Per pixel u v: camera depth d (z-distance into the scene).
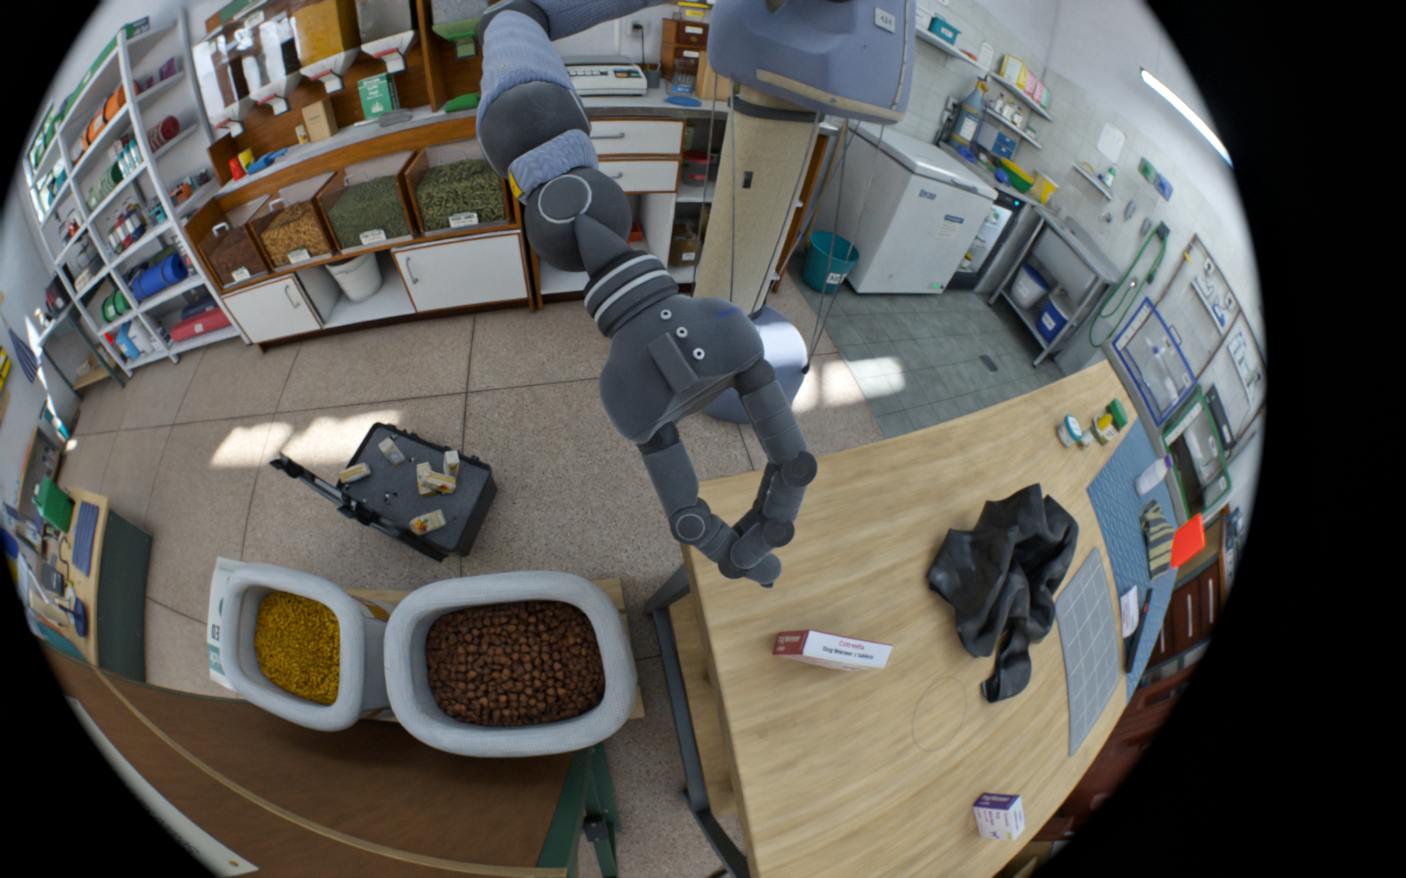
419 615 0.484
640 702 0.747
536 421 1.392
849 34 0.484
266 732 0.304
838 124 1.702
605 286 0.235
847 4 0.443
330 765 0.286
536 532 1.144
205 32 0.526
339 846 0.094
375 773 0.314
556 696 0.486
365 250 1.293
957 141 1.607
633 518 1.188
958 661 0.229
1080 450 0.376
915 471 0.372
